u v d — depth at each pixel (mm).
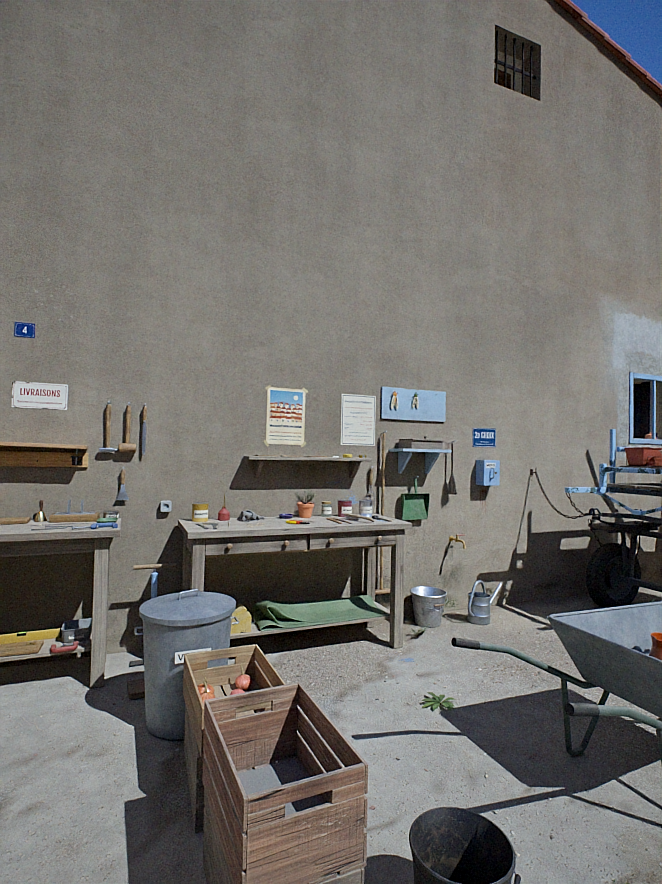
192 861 1592
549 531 4678
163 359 3343
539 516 4632
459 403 4293
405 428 4077
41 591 3045
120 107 3261
